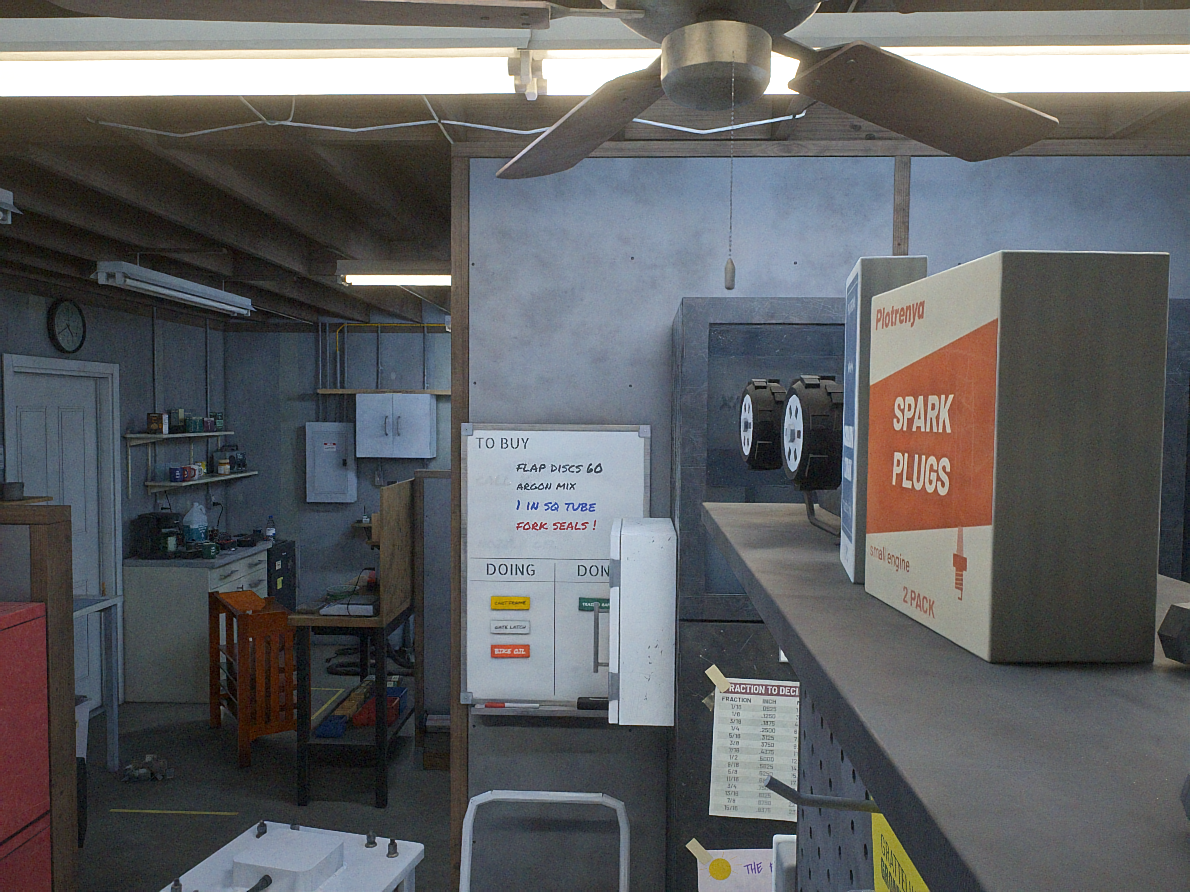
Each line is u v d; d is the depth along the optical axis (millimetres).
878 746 160
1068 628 211
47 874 2269
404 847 2098
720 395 1872
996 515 209
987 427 211
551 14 926
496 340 2310
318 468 7030
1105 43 1300
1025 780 143
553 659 2329
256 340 7106
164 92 1465
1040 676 201
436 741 4697
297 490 7151
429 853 3816
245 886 1902
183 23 1373
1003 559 209
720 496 1882
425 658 4678
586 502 2305
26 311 4812
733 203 2267
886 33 1339
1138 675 202
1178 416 1752
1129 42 1301
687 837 1834
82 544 5448
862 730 171
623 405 2304
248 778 4576
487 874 2380
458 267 2302
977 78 1412
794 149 2251
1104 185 2226
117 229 3621
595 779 2355
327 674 6391
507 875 2378
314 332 7080
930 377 244
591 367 2303
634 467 2295
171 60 1388
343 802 4305
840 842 471
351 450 7017
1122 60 1332
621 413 2305
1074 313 207
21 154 2381
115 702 4640
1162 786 142
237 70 1381
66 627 2335
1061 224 2235
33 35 1384
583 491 2304
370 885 1928
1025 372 207
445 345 7043
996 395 208
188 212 3368
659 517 2314
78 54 1418
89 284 5299
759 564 347
